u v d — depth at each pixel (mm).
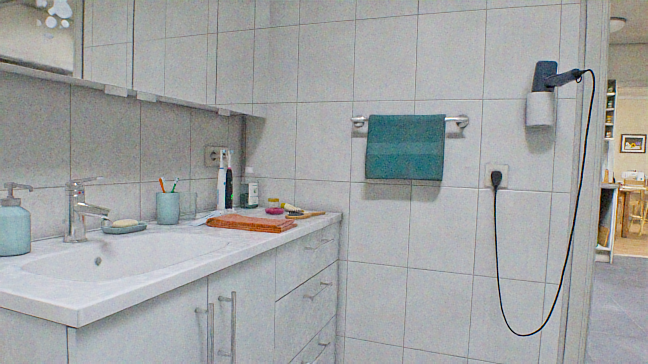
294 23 1769
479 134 1533
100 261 995
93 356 616
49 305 595
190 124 1539
